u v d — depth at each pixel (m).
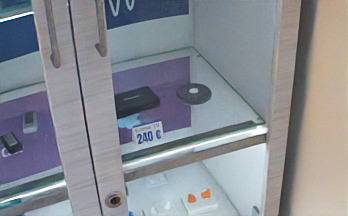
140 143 0.950
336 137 0.899
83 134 0.791
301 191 1.073
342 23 0.780
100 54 0.684
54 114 0.746
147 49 1.187
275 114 0.931
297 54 0.928
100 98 0.764
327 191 0.980
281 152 1.000
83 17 0.670
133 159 0.933
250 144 0.980
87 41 0.696
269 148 0.983
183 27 1.189
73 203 0.867
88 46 0.701
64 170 0.817
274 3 0.845
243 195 1.224
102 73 0.738
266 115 1.000
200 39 1.180
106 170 0.854
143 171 0.913
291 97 0.921
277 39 0.834
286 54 0.855
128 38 1.148
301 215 1.104
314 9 0.834
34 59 1.081
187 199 1.272
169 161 0.924
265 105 0.992
